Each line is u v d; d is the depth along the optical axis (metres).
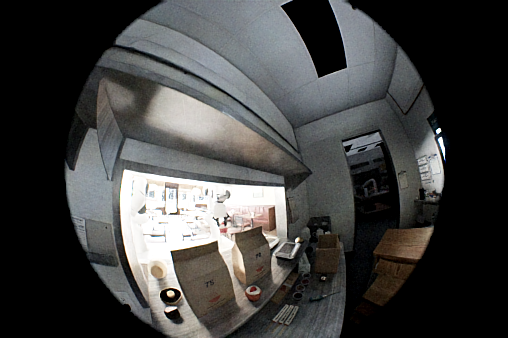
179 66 0.337
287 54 0.737
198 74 0.450
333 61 0.649
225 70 0.737
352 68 0.613
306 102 1.536
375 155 3.198
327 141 1.777
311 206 1.802
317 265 0.452
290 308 0.186
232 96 0.691
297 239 0.732
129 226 0.167
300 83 1.161
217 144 0.353
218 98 0.600
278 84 1.219
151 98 0.113
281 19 0.299
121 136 0.152
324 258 0.445
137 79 0.060
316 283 0.326
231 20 0.312
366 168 3.579
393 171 0.749
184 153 0.379
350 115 1.413
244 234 0.453
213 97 0.565
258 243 0.458
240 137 0.323
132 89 0.069
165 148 0.313
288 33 0.458
